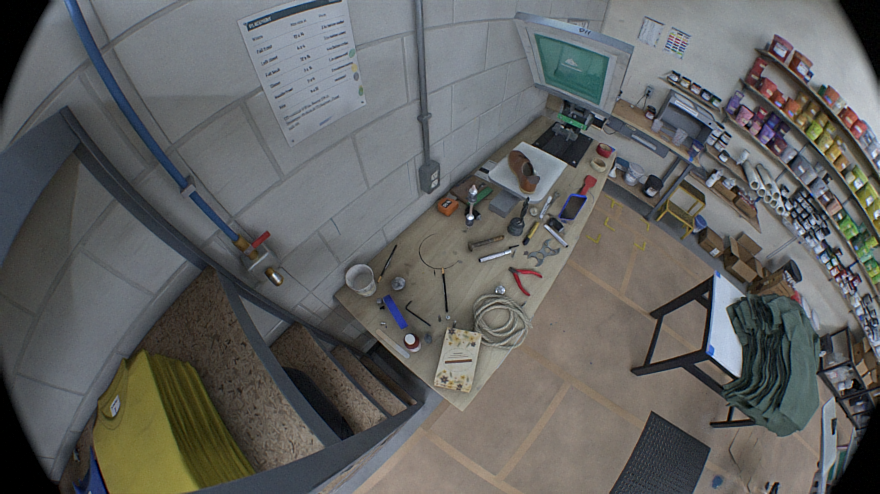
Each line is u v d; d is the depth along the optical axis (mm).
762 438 742
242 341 325
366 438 366
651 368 1227
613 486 962
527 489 1045
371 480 1089
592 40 532
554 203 1132
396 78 562
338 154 571
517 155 1009
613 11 1457
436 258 968
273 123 391
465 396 689
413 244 1004
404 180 854
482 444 1240
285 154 453
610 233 2132
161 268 310
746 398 576
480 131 1079
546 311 1735
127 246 232
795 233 977
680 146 1583
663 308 1507
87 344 163
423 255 975
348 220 738
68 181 102
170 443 131
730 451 818
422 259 965
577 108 1172
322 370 670
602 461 1088
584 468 1081
